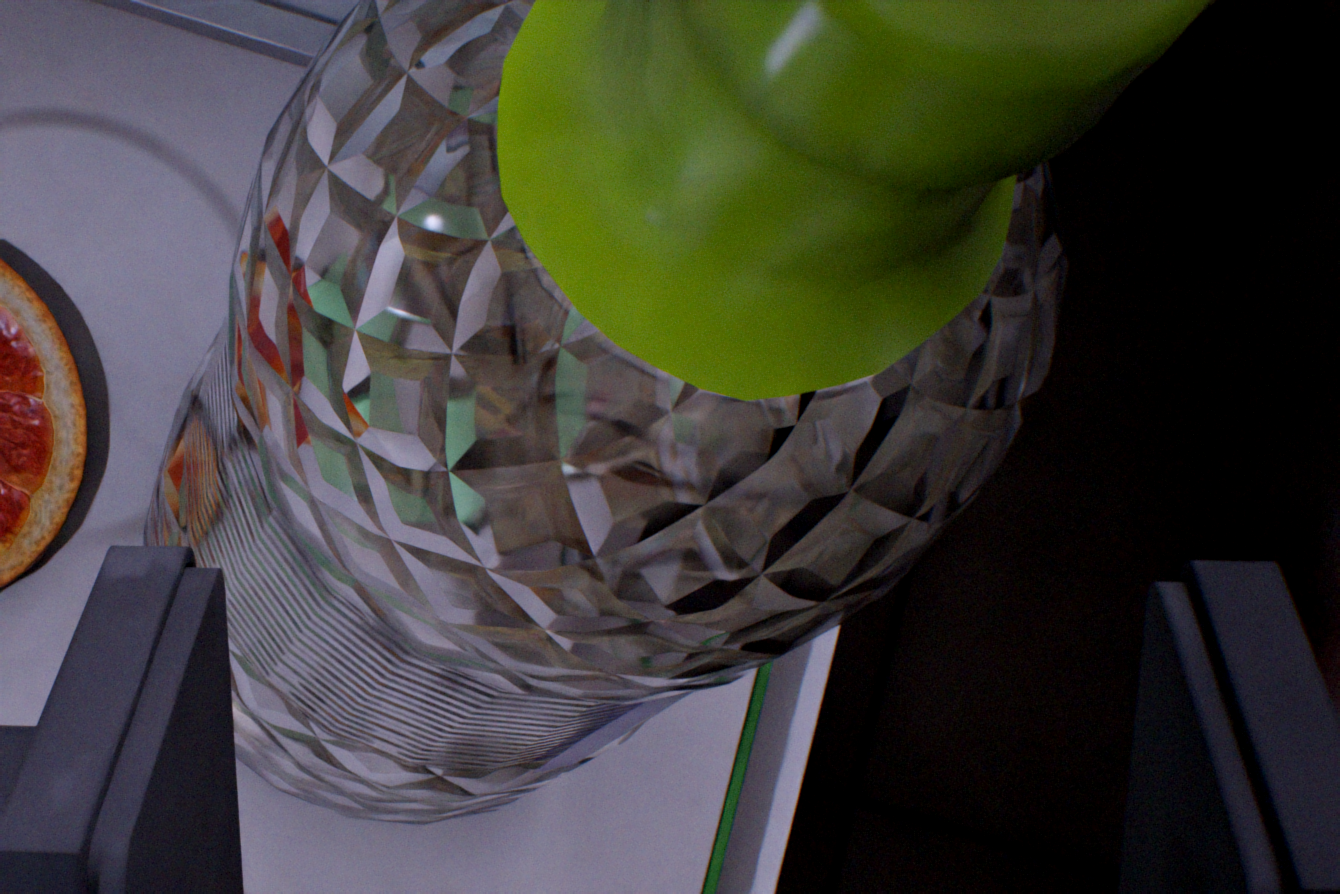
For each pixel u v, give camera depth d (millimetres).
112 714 166
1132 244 1454
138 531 439
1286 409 1448
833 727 1397
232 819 193
